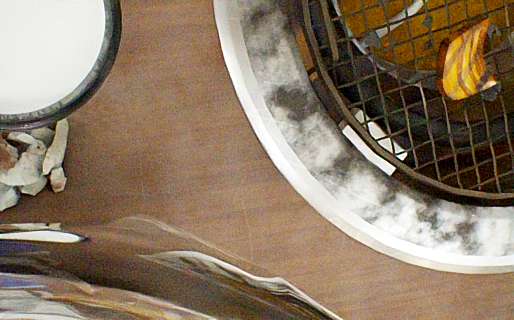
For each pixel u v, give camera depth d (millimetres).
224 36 518
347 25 664
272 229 556
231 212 545
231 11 515
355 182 564
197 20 513
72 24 389
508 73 718
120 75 506
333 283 578
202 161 532
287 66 533
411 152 707
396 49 681
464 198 616
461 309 613
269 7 521
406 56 685
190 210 537
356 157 561
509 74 719
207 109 526
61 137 491
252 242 554
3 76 385
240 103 531
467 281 610
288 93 536
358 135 563
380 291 590
